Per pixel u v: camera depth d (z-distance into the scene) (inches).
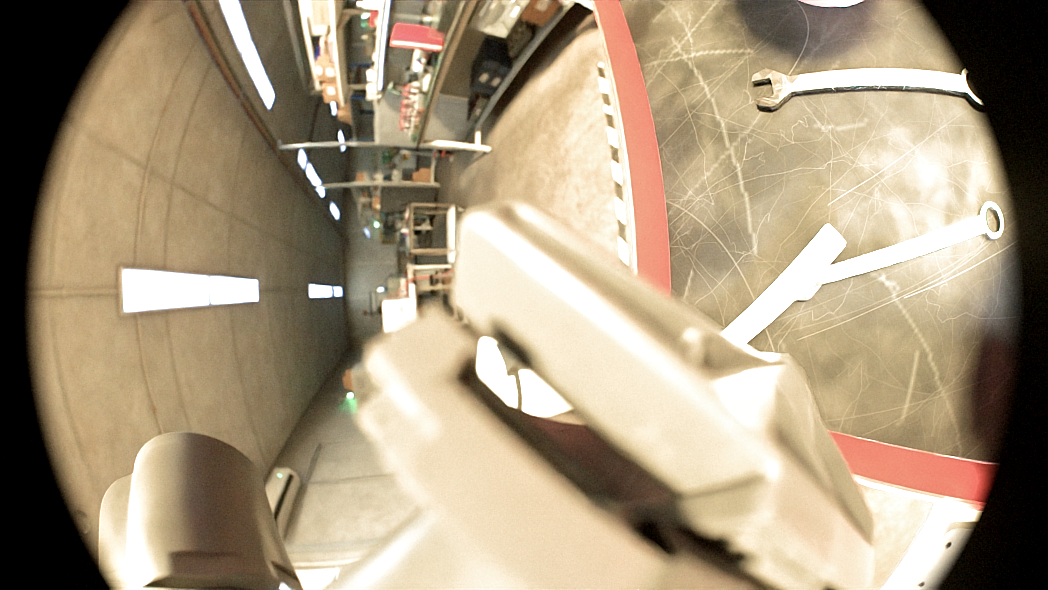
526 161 79.33
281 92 95.19
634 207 6.63
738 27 3.59
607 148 49.32
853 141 2.40
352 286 373.10
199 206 52.04
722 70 4.56
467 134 133.70
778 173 4.20
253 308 100.28
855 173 2.58
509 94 86.36
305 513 68.92
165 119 23.05
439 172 213.02
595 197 54.49
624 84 6.48
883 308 2.45
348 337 366.54
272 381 113.42
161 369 33.81
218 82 40.44
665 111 6.55
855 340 3.03
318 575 44.56
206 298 59.46
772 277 4.75
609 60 6.23
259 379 98.66
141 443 19.30
